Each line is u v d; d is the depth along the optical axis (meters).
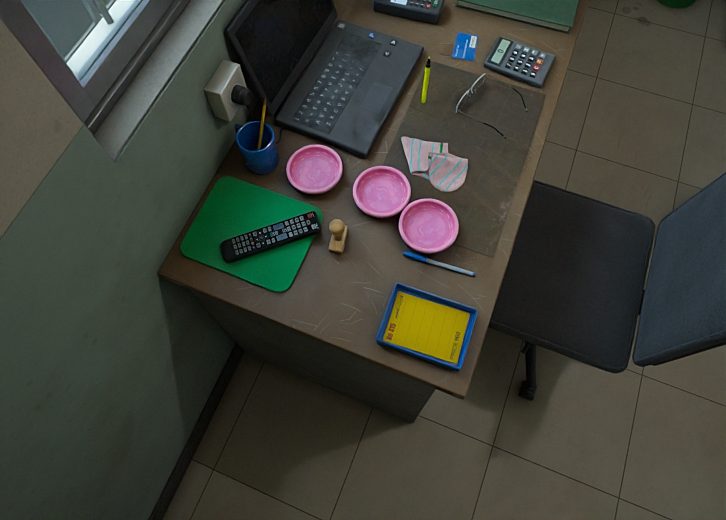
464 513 1.576
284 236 1.084
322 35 1.289
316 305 1.050
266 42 1.114
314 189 1.146
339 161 1.149
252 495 1.611
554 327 1.322
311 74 1.259
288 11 1.149
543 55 1.272
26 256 0.738
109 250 0.913
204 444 1.674
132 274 1.006
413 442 1.661
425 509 1.583
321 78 1.253
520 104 1.234
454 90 1.255
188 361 1.394
